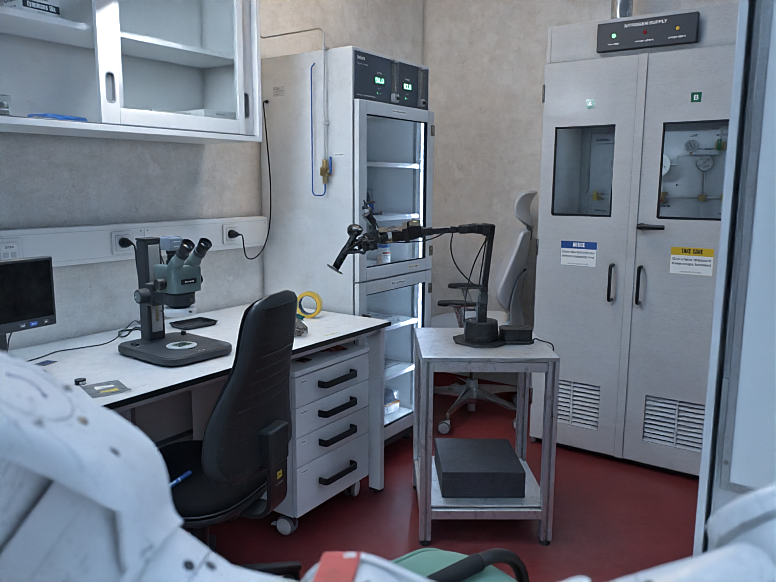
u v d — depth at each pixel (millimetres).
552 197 3162
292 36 3155
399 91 2981
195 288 2112
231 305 3000
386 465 3114
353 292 2847
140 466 423
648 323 2980
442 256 4187
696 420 2924
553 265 3202
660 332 2955
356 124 2724
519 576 1355
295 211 2973
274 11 3046
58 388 438
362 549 2400
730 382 943
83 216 2385
